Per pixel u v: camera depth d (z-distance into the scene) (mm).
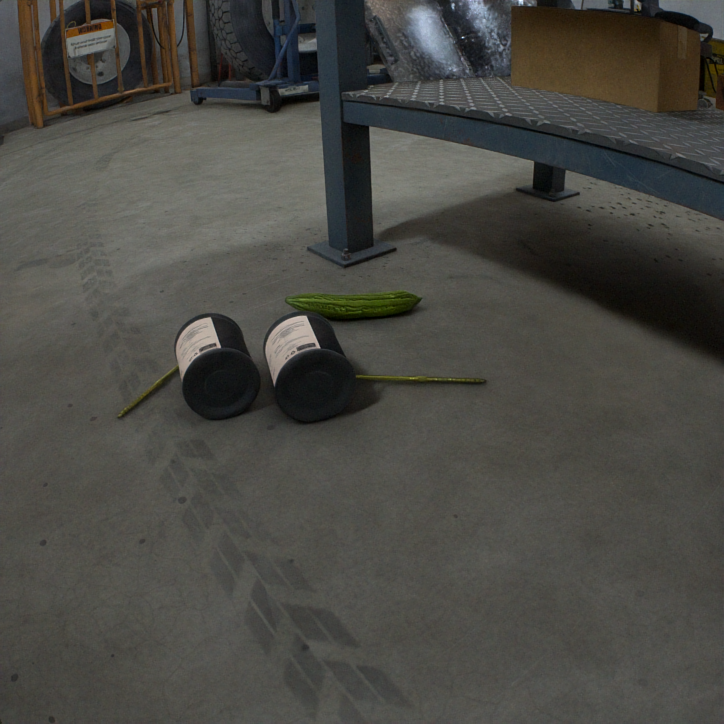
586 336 789
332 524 525
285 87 2871
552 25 853
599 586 444
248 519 532
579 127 593
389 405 675
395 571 476
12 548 488
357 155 959
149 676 385
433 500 546
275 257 1067
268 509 543
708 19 4810
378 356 765
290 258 1059
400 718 359
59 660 387
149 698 368
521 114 658
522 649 401
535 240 1103
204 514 537
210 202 1411
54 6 3805
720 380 683
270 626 431
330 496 556
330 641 419
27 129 4033
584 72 852
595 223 1194
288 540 510
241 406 663
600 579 450
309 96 3296
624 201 1345
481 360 747
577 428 623
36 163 2347
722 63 4590
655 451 580
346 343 795
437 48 2599
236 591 461
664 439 595
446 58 2620
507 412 654
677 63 782
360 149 957
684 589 426
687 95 847
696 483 532
